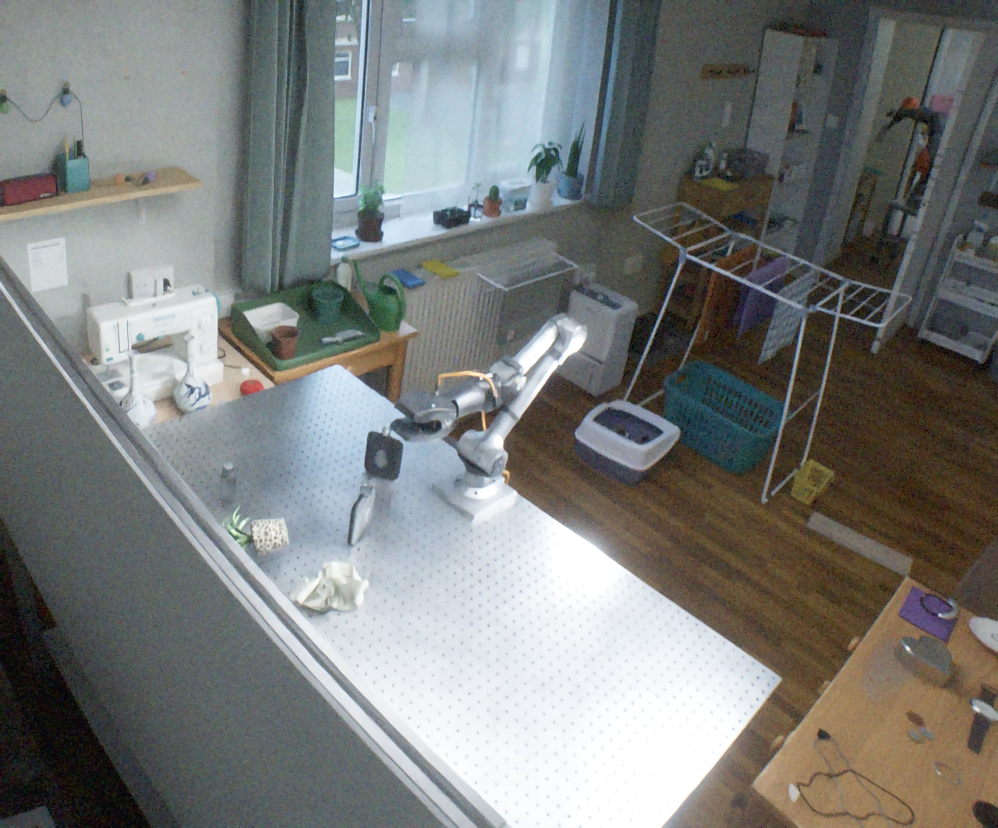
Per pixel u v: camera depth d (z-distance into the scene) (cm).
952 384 360.0
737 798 118.0
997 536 196.9
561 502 295.7
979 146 376.7
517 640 136.6
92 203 220.6
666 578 250.8
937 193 364.6
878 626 125.2
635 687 122.4
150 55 232.7
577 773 106.9
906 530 257.3
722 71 409.6
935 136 486.2
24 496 133.2
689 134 412.5
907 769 99.7
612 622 138.5
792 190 495.0
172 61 237.1
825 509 274.8
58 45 216.9
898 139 581.0
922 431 320.1
